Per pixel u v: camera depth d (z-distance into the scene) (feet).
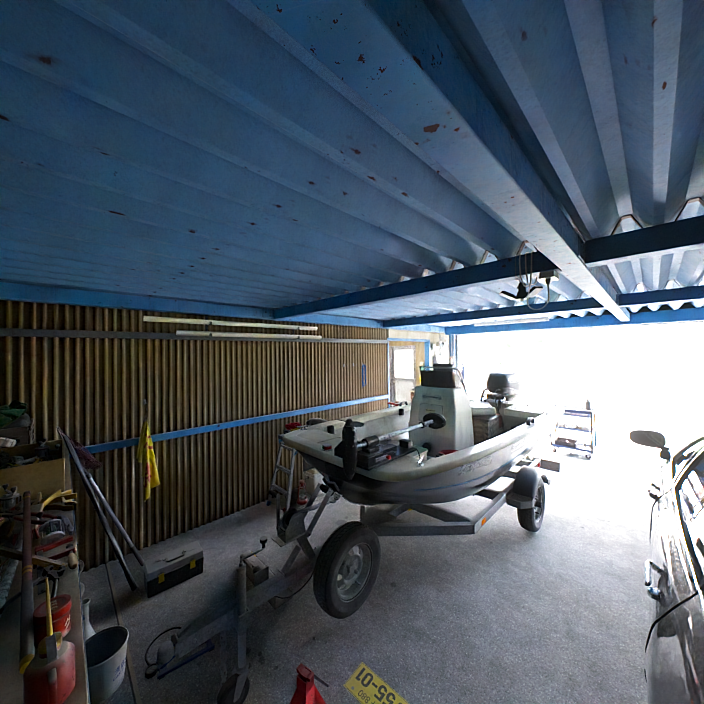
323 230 4.349
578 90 2.316
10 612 2.642
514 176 2.467
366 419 10.962
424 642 6.088
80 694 1.993
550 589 7.389
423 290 7.086
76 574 3.093
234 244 4.853
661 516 5.347
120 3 1.537
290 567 6.026
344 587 6.246
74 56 1.880
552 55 1.959
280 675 5.501
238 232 4.718
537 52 1.875
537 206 2.958
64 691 1.953
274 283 7.602
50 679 1.849
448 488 6.706
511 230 5.155
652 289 9.065
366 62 1.437
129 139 2.628
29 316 7.589
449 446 9.402
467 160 2.187
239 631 4.966
